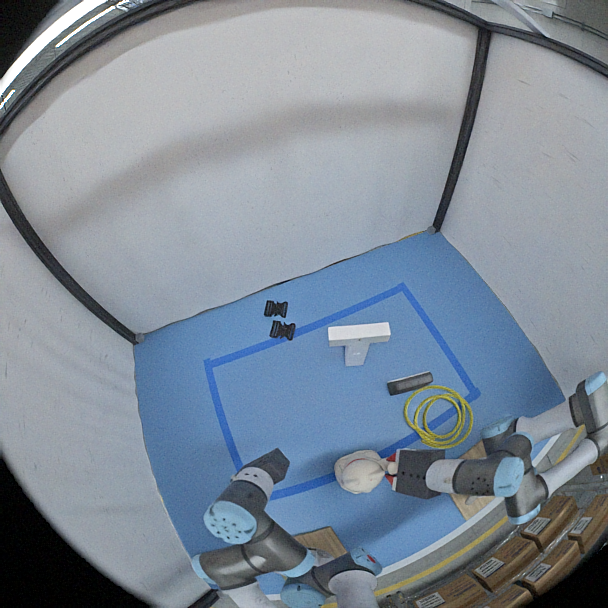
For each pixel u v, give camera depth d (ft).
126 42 0.534
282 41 1.043
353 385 2.101
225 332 2.418
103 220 1.253
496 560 1.114
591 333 1.381
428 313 2.564
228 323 2.488
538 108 1.292
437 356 2.247
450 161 2.540
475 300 2.646
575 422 0.727
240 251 2.226
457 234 3.053
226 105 1.246
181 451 1.546
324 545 1.054
